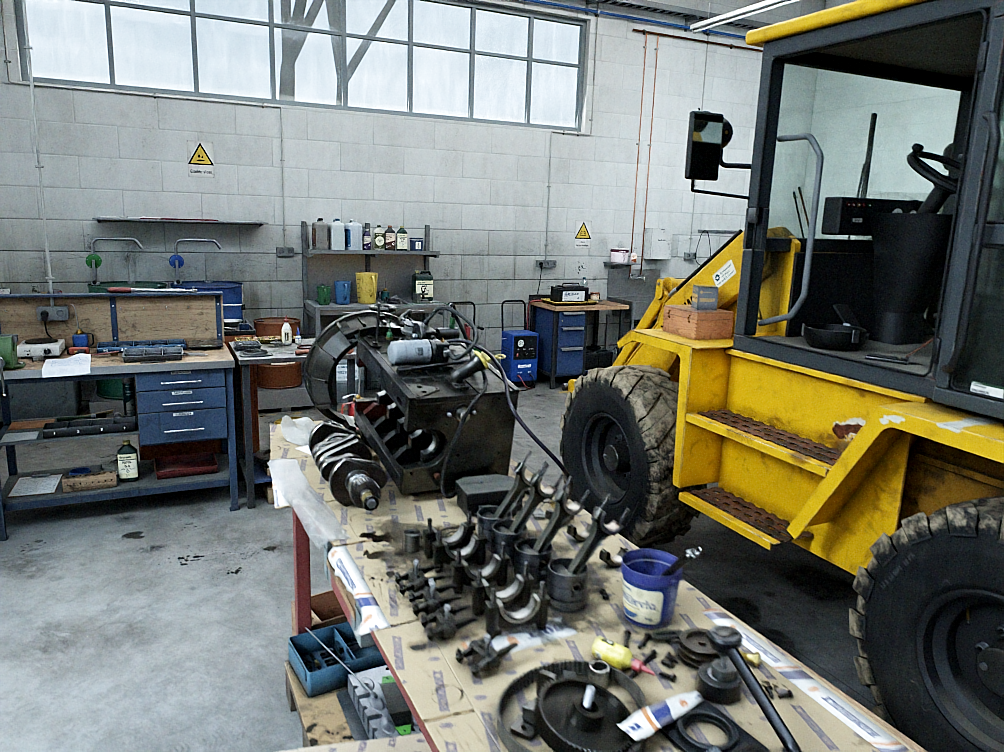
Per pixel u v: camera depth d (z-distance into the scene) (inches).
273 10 250.74
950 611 91.04
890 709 95.65
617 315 321.22
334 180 267.78
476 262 297.81
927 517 90.05
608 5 299.52
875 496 105.84
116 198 239.83
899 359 108.77
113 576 138.45
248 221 248.79
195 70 244.51
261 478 172.33
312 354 100.62
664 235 327.81
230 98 250.47
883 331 127.19
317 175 264.92
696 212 338.96
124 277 245.41
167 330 175.68
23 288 233.99
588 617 63.92
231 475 168.34
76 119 230.88
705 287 134.92
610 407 151.14
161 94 239.26
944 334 91.60
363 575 69.85
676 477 132.41
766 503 125.10
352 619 72.06
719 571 148.95
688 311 134.66
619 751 46.23
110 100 233.68
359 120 267.22
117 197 239.89
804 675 56.78
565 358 298.44
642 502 142.63
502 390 87.51
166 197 245.90
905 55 119.92
